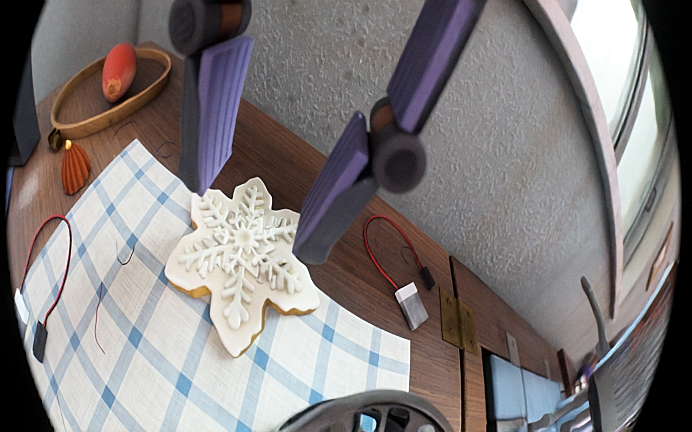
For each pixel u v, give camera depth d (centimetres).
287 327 8.8
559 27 7.6
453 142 20.8
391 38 17.8
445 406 9.2
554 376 17.2
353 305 11.4
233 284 7.8
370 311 11.7
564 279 22.0
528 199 19.9
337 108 23.1
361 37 18.6
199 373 5.4
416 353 11.1
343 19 18.0
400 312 12.7
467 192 22.8
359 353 9.6
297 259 11.5
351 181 5.3
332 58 20.4
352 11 17.4
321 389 7.7
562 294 23.5
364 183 5.2
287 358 7.9
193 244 7.5
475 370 12.0
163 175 9.2
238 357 6.8
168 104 12.7
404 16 16.3
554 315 26.5
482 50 15.1
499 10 12.1
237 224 9.2
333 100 22.7
